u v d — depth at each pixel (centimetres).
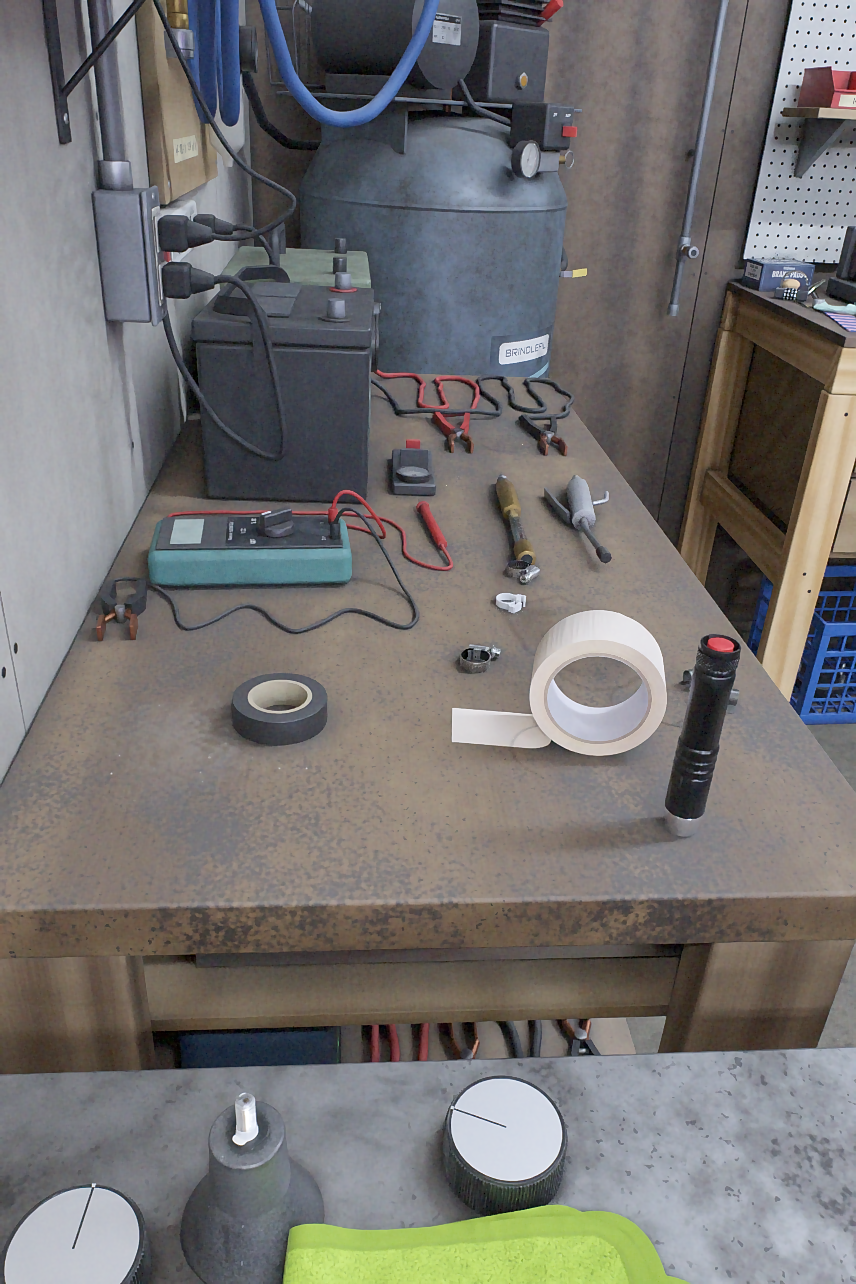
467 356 177.0
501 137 169.7
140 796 59.6
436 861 55.8
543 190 172.3
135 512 99.4
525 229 171.0
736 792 63.0
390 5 152.9
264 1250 35.1
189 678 71.9
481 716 69.3
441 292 170.6
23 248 64.4
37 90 67.1
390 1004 63.8
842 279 220.2
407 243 167.0
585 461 121.9
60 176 72.7
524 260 173.7
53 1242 34.3
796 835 59.5
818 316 198.7
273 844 56.4
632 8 207.7
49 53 69.4
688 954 61.1
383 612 82.8
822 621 226.2
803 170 221.2
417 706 70.1
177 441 120.7
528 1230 36.6
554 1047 101.2
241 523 88.7
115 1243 34.4
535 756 65.4
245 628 79.1
